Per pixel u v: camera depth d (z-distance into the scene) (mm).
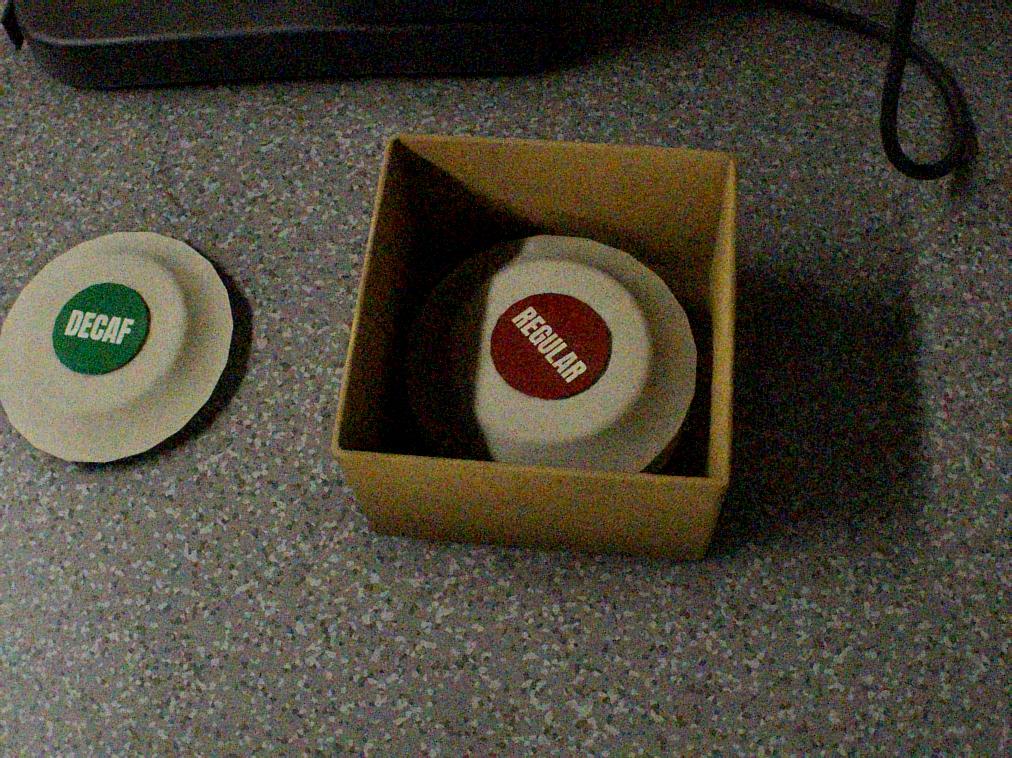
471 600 458
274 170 546
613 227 485
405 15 516
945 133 533
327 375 501
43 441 487
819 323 496
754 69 553
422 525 451
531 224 490
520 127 547
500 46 534
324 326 511
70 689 451
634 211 473
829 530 459
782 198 523
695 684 439
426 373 460
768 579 453
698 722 433
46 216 546
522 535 449
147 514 480
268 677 450
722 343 420
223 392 501
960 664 433
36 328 498
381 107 557
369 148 548
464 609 456
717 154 433
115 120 567
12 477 491
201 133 559
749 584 453
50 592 469
